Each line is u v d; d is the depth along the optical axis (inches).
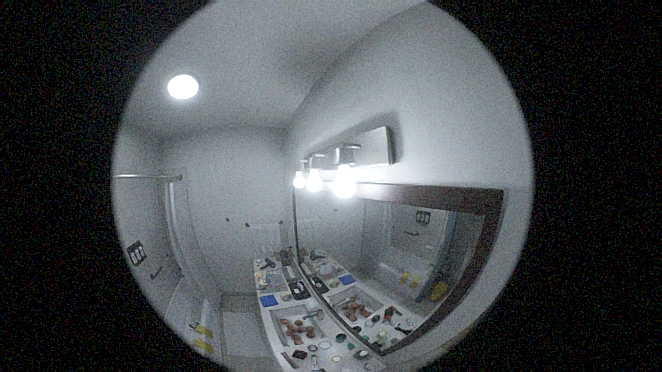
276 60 17.89
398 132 11.30
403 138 10.87
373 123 14.25
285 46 14.03
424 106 7.89
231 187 51.75
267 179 60.06
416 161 9.84
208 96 21.40
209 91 19.50
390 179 12.77
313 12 5.72
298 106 42.03
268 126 58.29
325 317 23.58
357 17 6.27
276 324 20.26
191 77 9.34
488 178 3.04
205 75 12.67
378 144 12.88
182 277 23.21
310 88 31.28
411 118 9.58
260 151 57.96
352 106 17.33
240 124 49.46
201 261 35.53
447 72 3.84
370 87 13.52
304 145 36.05
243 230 54.11
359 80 15.01
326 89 23.88
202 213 43.39
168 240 26.03
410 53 6.32
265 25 6.89
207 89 18.18
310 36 12.03
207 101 23.48
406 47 6.21
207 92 19.41
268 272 45.94
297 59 18.74
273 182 61.45
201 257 37.89
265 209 59.70
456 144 5.83
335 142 22.09
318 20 7.81
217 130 46.28
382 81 11.54
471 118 3.70
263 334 21.94
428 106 7.50
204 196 44.43
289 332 17.21
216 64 11.50
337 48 15.56
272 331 14.64
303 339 15.66
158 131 16.94
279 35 10.53
